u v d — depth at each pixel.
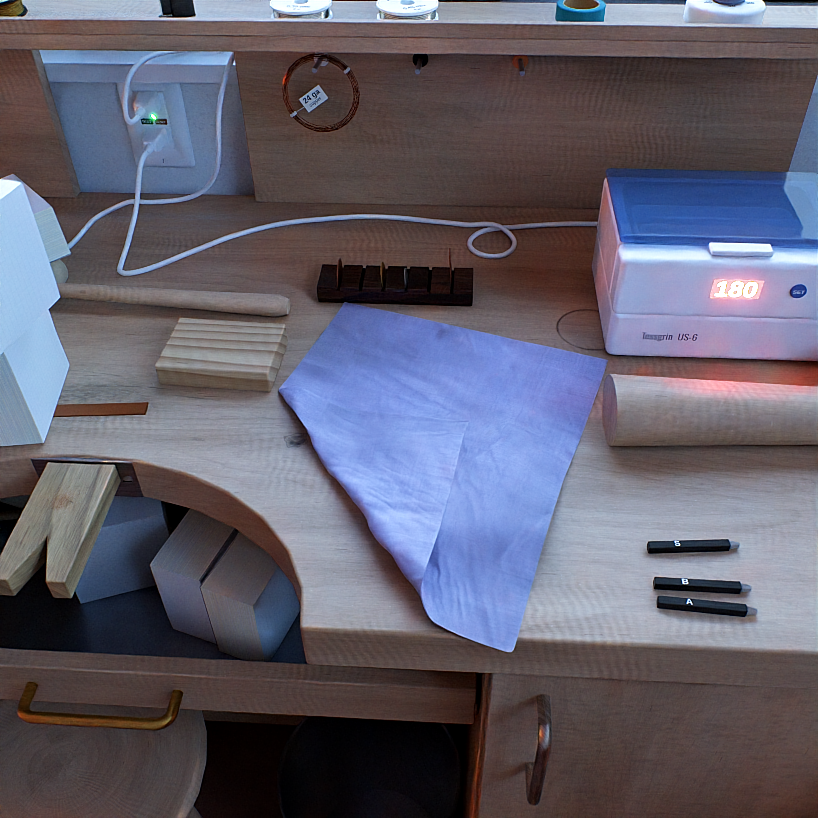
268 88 0.895
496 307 0.832
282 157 0.947
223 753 1.433
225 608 0.744
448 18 0.807
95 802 0.925
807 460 0.678
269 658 0.793
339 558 0.612
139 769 0.951
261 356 0.746
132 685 0.745
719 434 0.665
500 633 0.564
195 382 0.746
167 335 0.805
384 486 0.638
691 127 0.896
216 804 1.371
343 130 0.921
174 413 0.726
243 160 0.996
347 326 0.810
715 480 0.664
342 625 0.572
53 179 0.982
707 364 0.766
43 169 0.974
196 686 0.739
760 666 0.566
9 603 0.846
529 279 0.866
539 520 0.619
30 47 0.798
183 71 0.907
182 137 0.975
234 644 0.783
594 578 0.597
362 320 0.816
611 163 0.928
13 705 1.007
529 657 0.576
